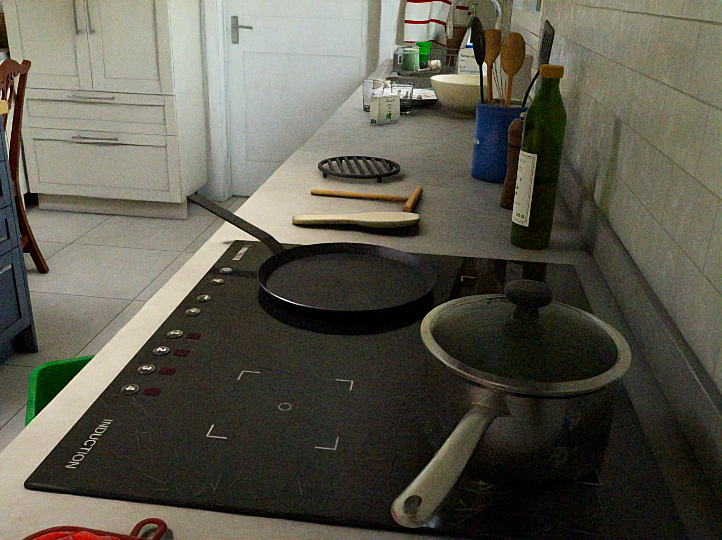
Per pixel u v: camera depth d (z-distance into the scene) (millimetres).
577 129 1378
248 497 554
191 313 852
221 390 697
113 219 4024
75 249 3566
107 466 583
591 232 1125
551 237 1182
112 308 2948
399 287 942
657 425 676
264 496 556
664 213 810
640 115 941
